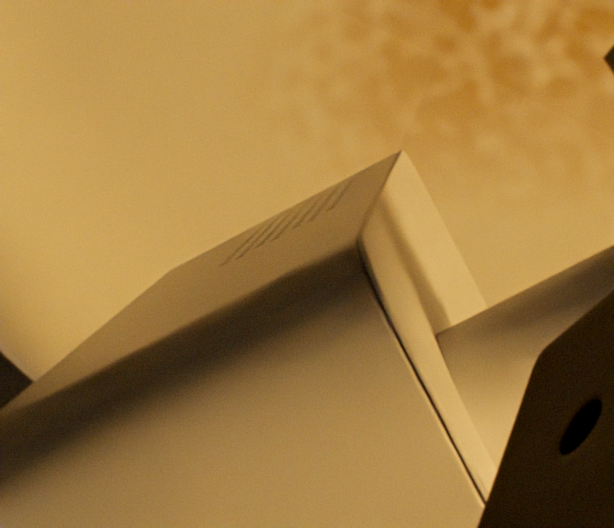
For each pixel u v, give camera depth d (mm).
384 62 262
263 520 107
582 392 62
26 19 257
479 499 106
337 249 109
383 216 129
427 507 106
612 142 265
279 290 108
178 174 260
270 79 261
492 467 116
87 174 258
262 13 260
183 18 259
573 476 58
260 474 107
